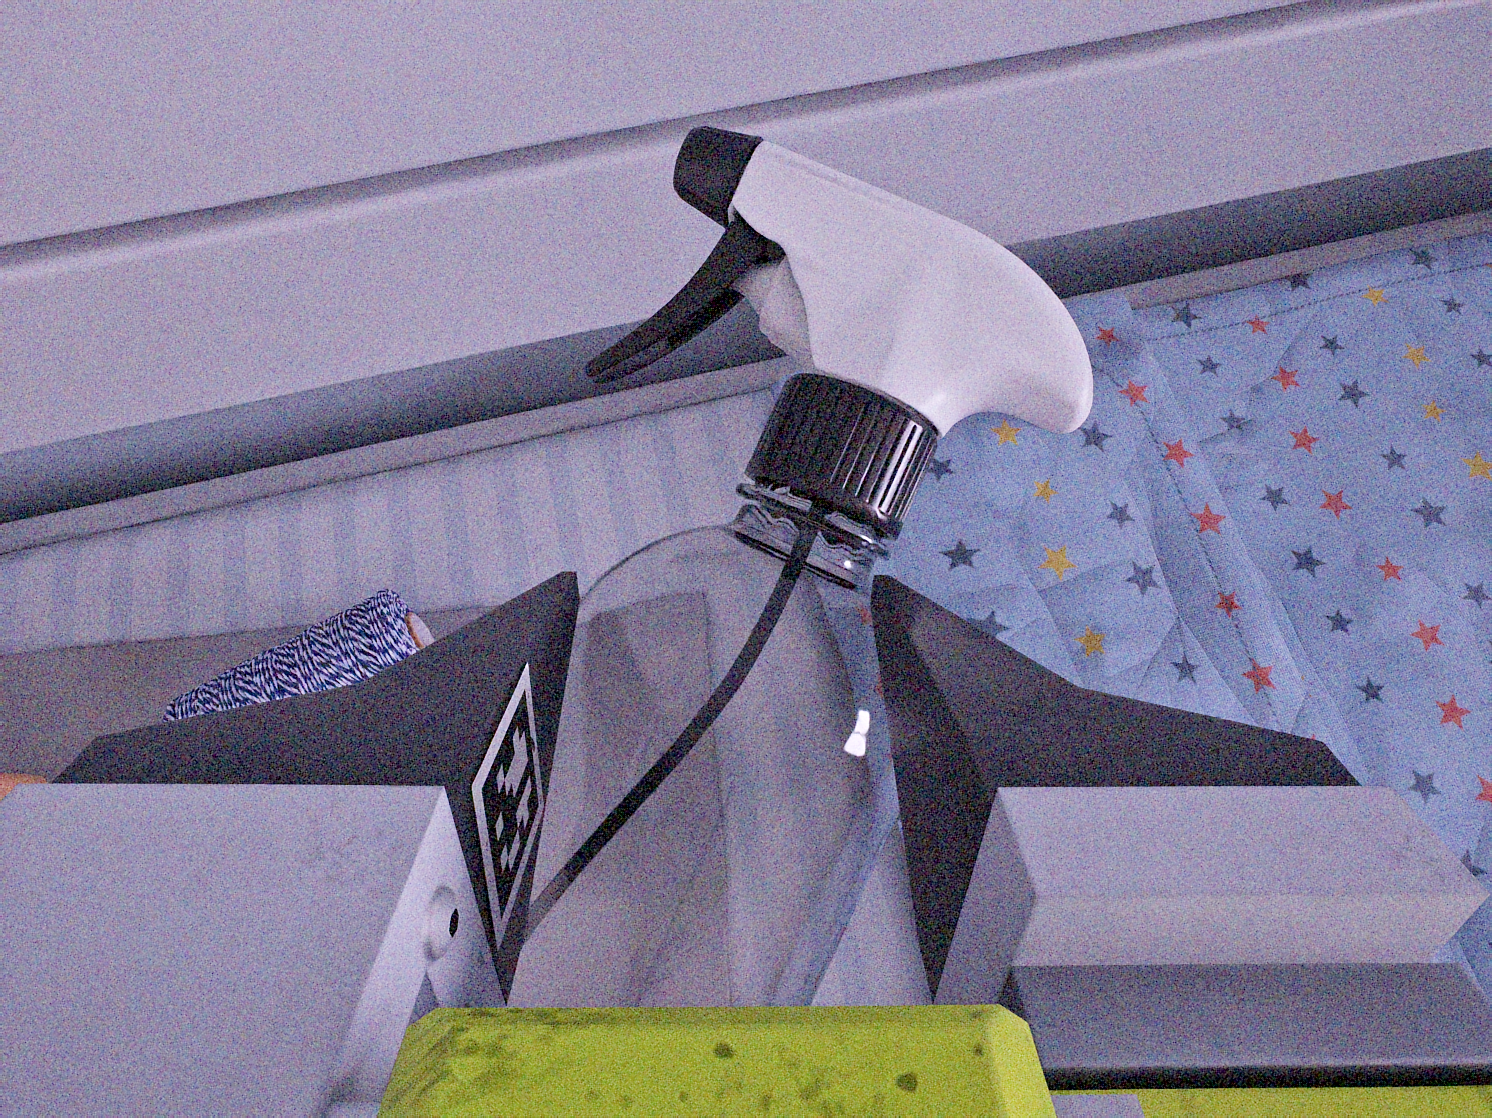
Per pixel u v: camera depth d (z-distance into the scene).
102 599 0.409
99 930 0.056
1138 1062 0.060
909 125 0.330
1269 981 0.065
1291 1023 0.063
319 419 0.500
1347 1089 0.059
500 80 0.269
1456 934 0.336
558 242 0.346
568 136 0.297
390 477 0.438
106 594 0.410
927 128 0.334
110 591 0.410
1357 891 0.062
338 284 0.338
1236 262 0.536
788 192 0.141
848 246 0.140
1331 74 0.361
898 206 0.141
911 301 0.138
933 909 0.090
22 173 0.260
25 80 0.234
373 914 0.058
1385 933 0.065
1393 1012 0.064
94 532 0.478
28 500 0.507
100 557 0.418
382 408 0.505
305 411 0.489
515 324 0.390
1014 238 0.420
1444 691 0.370
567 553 0.415
